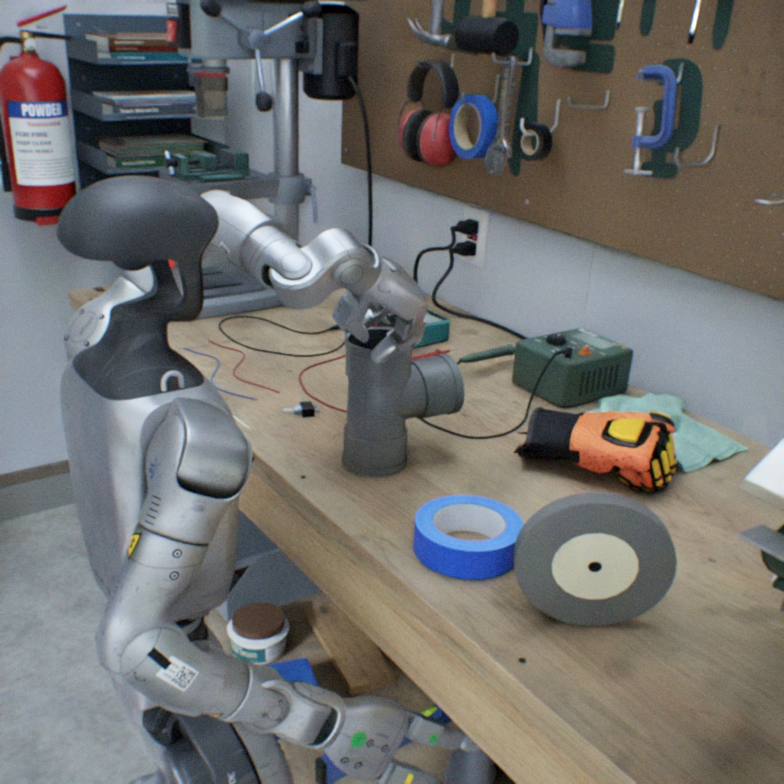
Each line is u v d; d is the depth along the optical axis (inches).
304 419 52.34
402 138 67.39
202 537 31.86
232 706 33.77
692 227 52.24
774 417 51.59
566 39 56.98
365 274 38.40
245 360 60.20
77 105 89.96
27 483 103.76
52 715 76.90
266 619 71.68
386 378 44.34
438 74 64.08
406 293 40.08
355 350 44.06
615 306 59.62
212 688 33.01
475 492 45.42
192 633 40.99
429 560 39.13
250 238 38.53
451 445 50.03
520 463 48.40
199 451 31.44
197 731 39.71
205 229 33.49
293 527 46.51
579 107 54.18
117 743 74.36
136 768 72.07
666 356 57.02
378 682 69.21
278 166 70.37
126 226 31.94
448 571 38.71
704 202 51.24
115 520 35.13
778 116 46.57
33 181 86.40
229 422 33.58
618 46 53.85
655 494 45.90
